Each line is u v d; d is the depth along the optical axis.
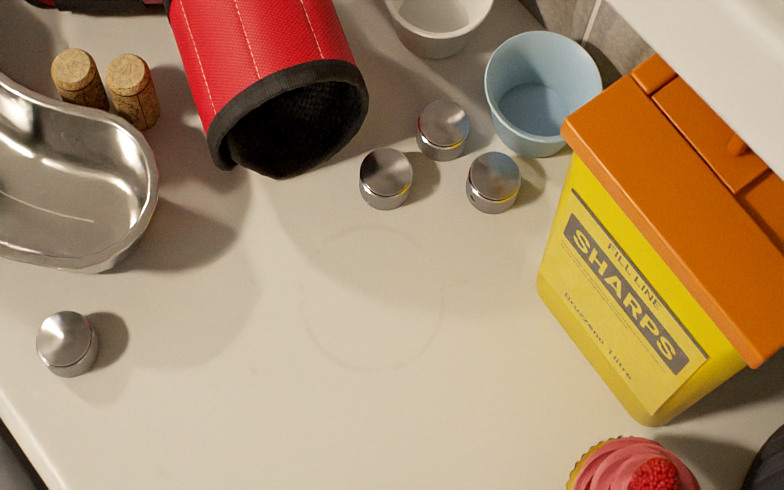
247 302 0.559
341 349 0.553
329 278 0.566
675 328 0.439
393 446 0.536
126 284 0.560
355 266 0.569
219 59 0.522
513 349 0.557
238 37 0.519
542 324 0.562
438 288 0.567
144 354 0.547
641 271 0.439
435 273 0.570
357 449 0.534
